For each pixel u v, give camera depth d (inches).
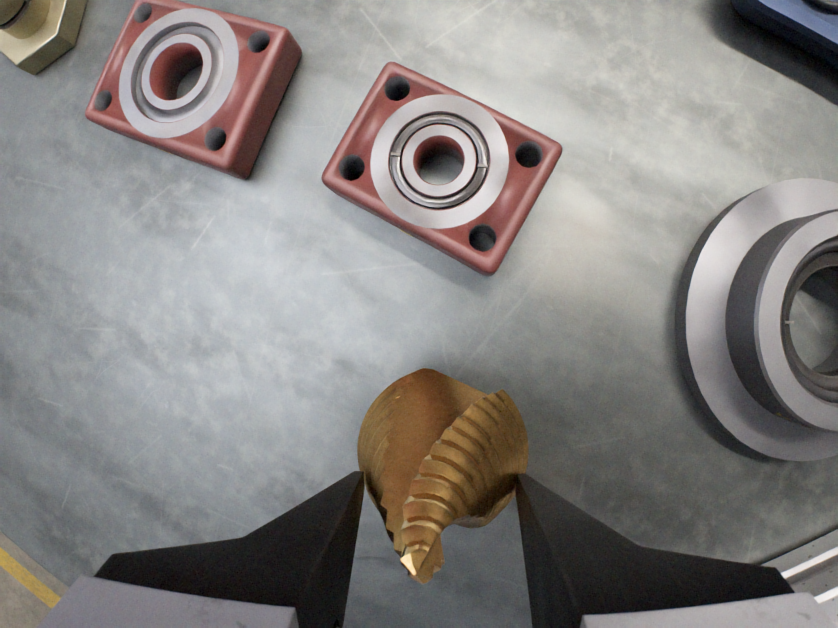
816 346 5.89
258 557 3.09
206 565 2.93
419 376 5.45
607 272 6.29
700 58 6.10
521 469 5.05
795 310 5.93
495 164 5.78
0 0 6.18
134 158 7.22
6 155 7.62
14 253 7.57
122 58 6.50
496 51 6.48
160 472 7.15
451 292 6.56
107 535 7.31
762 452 5.66
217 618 2.40
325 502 4.10
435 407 5.01
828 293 5.86
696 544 6.10
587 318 6.33
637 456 6.23
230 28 6.25
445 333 6.57
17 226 7.56
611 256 6.28
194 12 6.33
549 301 6.39
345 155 6.03
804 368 5.20
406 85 6.17
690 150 6.13
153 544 7.19
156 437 7.16
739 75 6.02
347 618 6.76
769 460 5.97
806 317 5.91
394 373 6.66
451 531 6.56
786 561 5.68
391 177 5.95
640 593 2.61
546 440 6.39
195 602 2.50
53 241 7.44
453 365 6.56
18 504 7.59
